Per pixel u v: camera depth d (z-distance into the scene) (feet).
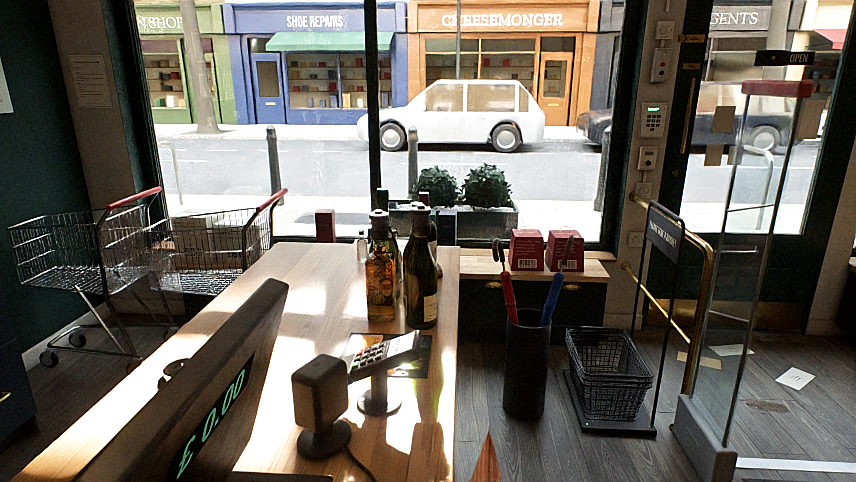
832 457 7.160
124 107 10.236
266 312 1.836
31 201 9.318
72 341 9.962
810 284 10.249
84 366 9.396
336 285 5.222
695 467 6.892
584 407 7.753
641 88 9.315
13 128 8.913
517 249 9.560
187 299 10.214
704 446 6.654
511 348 7.707
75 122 10.262
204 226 9.761
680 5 8.852
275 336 2.114
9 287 8.904
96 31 9.681
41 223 9.550
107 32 9.704
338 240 11.108
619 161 10.164
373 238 4.259
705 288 6.935
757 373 9.174
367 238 10.020
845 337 10.431
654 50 9.076
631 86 9.651
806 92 5.014
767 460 7.091
